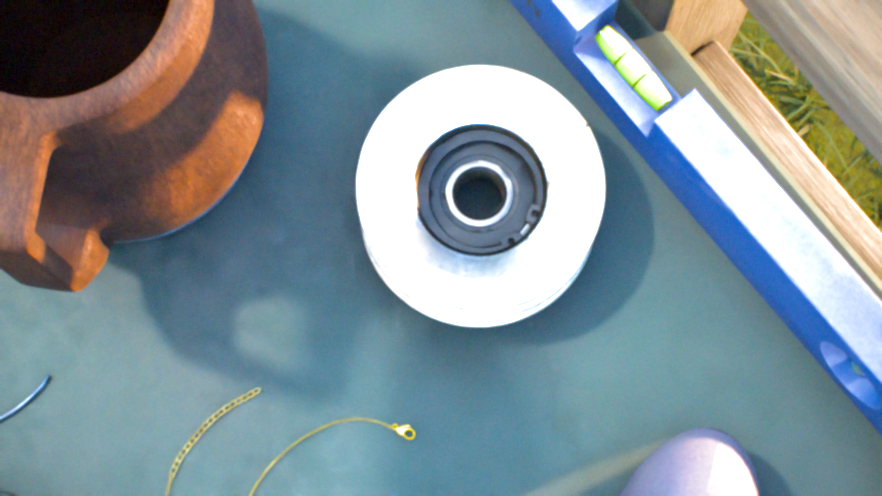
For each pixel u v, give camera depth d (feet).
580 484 2.513
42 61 2.602
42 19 2.561
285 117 2.626
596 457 2.521
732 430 2.528
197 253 2.585
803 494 2.509
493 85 2.497
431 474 2.517
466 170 2.514
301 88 2.636
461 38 2.650
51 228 2.313
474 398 2.539
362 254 2.583
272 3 2.663
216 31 2.172
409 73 2.639
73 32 2.611
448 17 2.657
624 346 2.553
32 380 2.548
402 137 2.485
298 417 2.535
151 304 2.570
